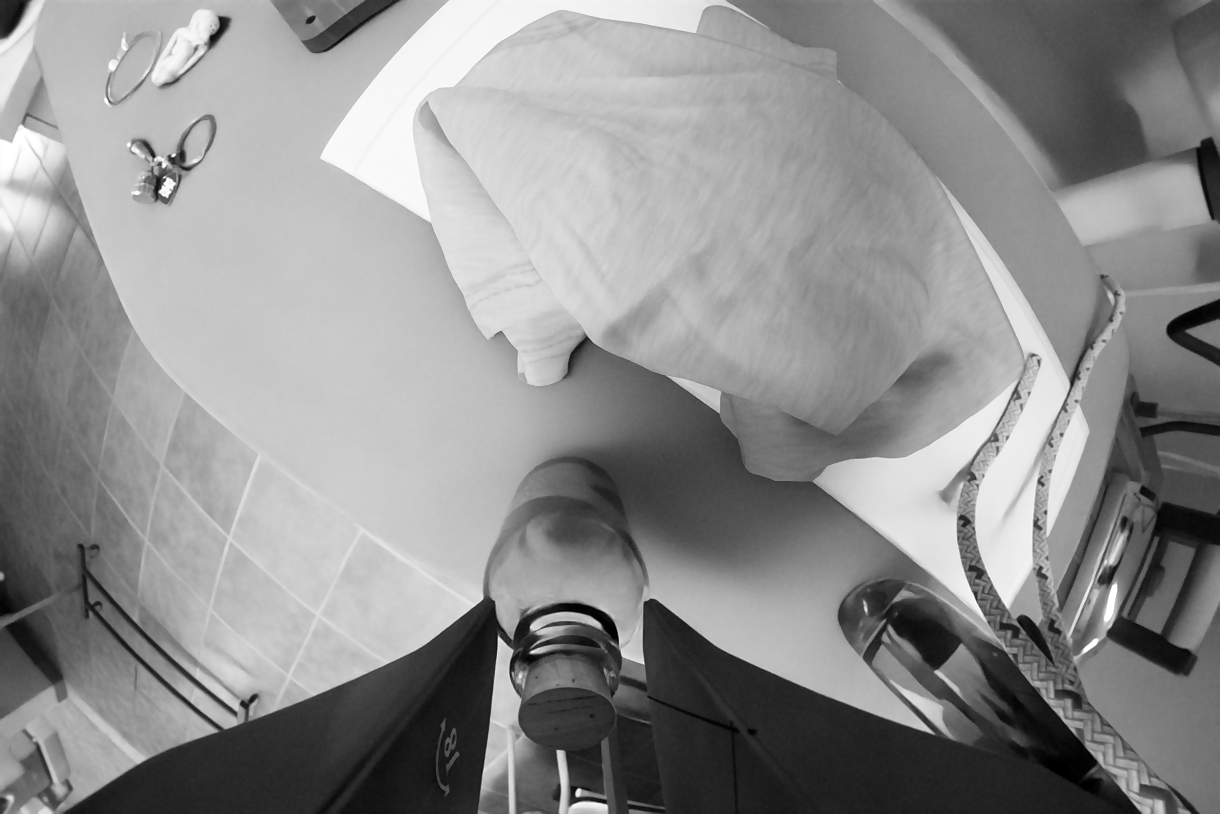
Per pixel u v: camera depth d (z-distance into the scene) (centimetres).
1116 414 17.6
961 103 14.6
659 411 14.9
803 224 10.8
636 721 94.6
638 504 15.1
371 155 13.2
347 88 12.9
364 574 105.4
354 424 14.2
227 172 12.7
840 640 16.5
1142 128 11.8
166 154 11.6
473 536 14.8
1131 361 29.5
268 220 13.2
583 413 14.7
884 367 10.8
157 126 11.9
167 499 98.6
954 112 14.6
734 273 12.1
